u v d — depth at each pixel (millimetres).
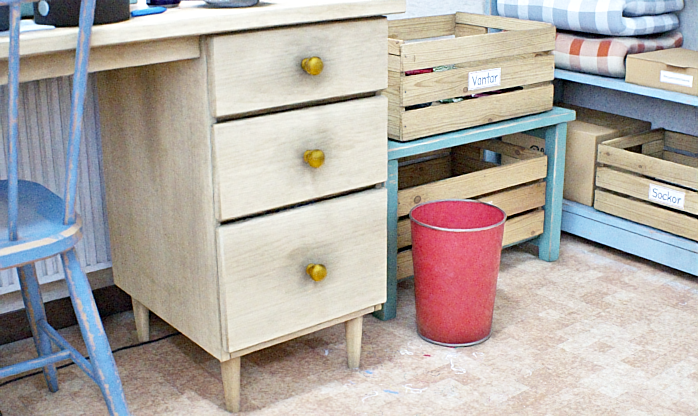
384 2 1623
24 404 1743
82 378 1847
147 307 1861
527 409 1732
